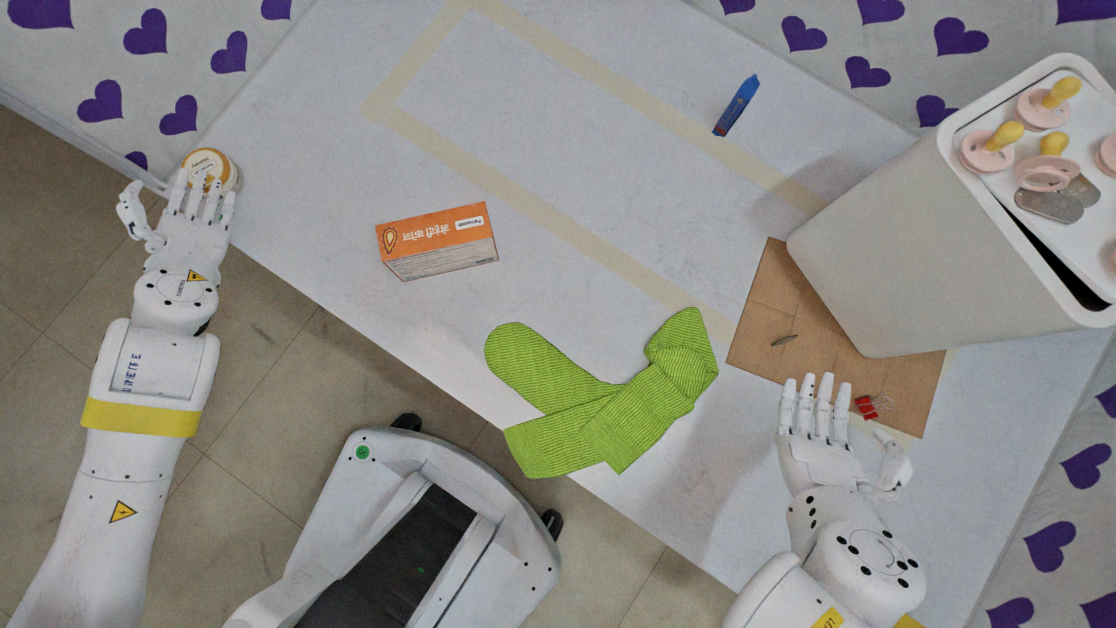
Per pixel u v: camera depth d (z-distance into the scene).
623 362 0.840
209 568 1.535
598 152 0.898
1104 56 0.656
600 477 0.811
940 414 0.830
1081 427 0.801
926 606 0.784
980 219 0.521
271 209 0.878
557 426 0.815
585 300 0.856
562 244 0.871
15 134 1.747
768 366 0.836
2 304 1.656
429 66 0.922
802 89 0.918
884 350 0.776
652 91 0.916
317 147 0.896
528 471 0.826
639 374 0.817
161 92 0.789
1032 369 0.842
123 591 0.558
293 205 0.880
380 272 0.862
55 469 1.578
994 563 0.795
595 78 0.920
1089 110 0.523
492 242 0.775
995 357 0.844
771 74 0.922
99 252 1.685
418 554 0.923
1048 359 0.844
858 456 0.819
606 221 0.878
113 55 0.705
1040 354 0.846
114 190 1.718
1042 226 0.493
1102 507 0.708
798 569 0.437
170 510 1.560
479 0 0.943
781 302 0.853
